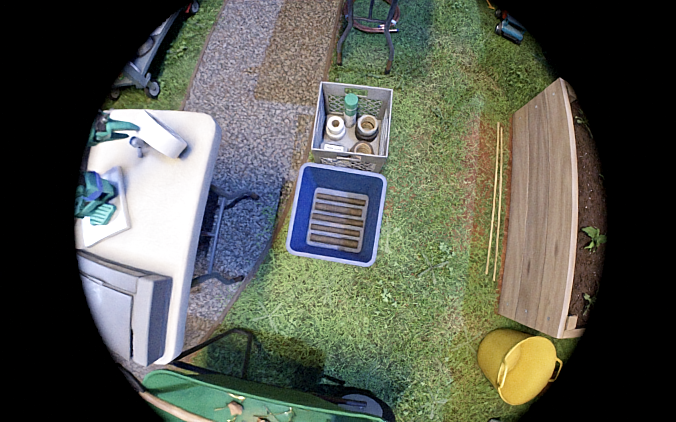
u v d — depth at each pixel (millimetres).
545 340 953
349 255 1089
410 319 1195
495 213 1249
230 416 828
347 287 1210
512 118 1299
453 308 1201
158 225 491
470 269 1219
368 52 1336
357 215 1202
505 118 1304
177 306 478
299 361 1173
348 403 940
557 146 933
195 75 1318
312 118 1297
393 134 1287
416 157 1276
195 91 1310
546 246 944
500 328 1174
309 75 1324
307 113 1294
